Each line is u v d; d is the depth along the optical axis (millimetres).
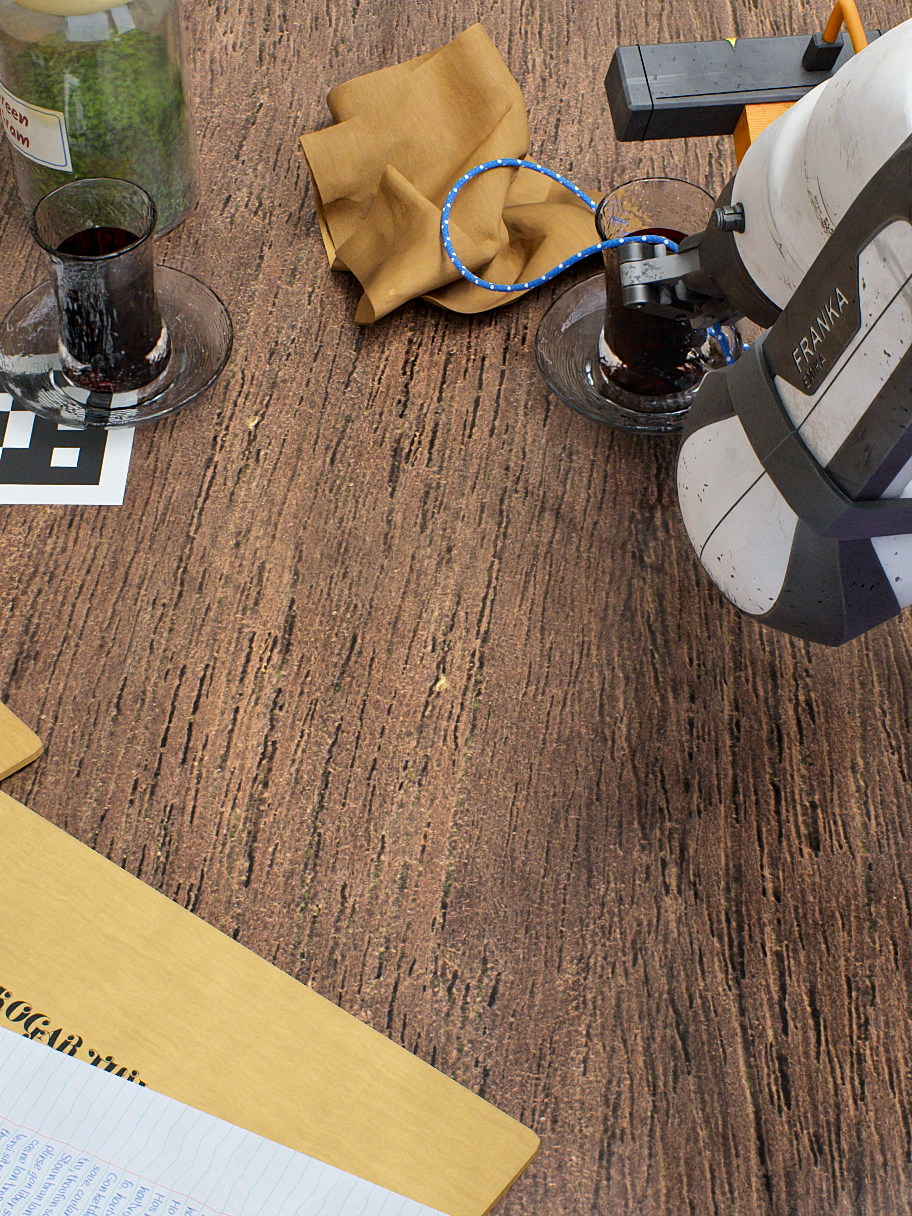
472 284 1371
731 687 1205
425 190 1399
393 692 1208
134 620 1240
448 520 1275
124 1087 1075
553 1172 1050
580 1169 1050
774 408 869
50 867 1146
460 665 1217
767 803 1163
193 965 1112
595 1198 1042
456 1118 1062
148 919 1127
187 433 1318
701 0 1531
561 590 1245
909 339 797
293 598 1246
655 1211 1038
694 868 1141
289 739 1193
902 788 1166
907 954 1110
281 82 1493
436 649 1224
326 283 1385
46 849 1152
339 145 1366
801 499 871
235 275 1391
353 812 1166
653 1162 1051
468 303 1364
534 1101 1071
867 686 1203
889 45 909
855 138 915
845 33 1128
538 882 1139
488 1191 1040
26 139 1362
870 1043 1083
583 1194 1043
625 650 1220
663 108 1102
